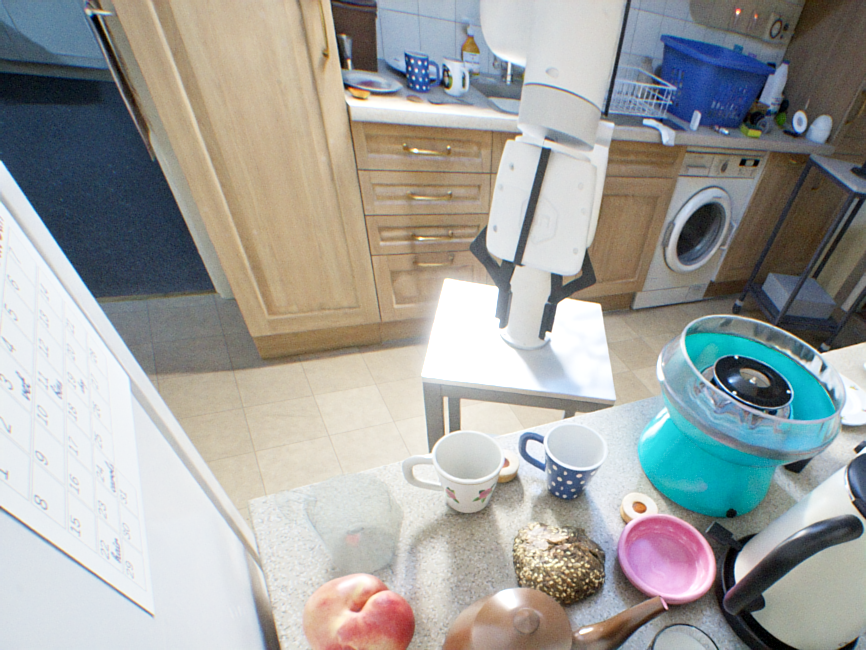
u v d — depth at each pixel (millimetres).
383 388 1961
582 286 490
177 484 364
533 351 1065
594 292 2480
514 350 1053
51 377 232
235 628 378
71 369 256
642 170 2081
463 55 1865
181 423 1647
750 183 2504
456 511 560
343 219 1635
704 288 2973
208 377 1805
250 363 1897
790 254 3106
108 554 225
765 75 2127
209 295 2110
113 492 253
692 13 2217
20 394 201
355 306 1894
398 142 1550
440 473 495
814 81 2523
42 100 2971
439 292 2028
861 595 421
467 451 556
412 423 1869
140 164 2716
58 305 268
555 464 542
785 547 384
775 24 2423
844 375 962
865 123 2556
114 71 1229
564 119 396
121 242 2223
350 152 1502
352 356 2047
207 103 1265
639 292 2704
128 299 1983
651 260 2514
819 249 2311
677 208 2382
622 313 2758
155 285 2079
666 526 589
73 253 2103
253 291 1661
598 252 2299
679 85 2205
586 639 429
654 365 2481
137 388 357
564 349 1095
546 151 408
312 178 1504
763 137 2305
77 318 287
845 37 2347
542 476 623
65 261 303
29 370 214
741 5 2302
